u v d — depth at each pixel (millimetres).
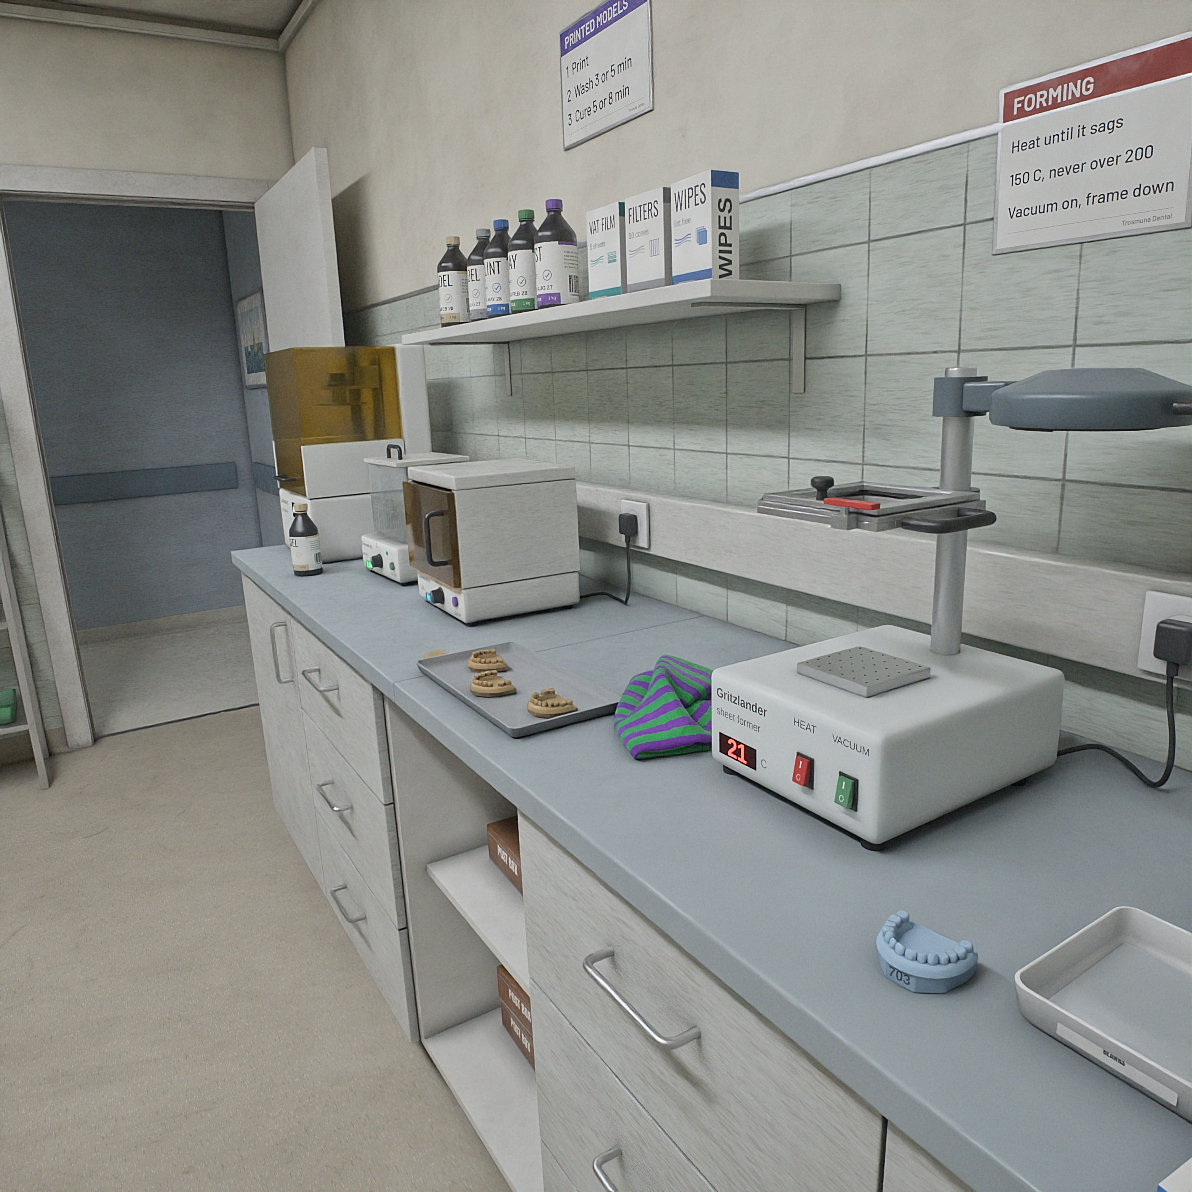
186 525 4976
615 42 1561
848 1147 613
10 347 3041
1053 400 749
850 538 1222
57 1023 1883
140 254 4602
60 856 2591
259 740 3428
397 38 2391
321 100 3029
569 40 1683
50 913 2299
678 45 1428
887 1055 556
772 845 815
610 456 1799
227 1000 1949
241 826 2746
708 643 1441
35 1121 1619
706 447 1532
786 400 1348
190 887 2409
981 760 844
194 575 5049
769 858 793
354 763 1679
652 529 1631
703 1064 764
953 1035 570
